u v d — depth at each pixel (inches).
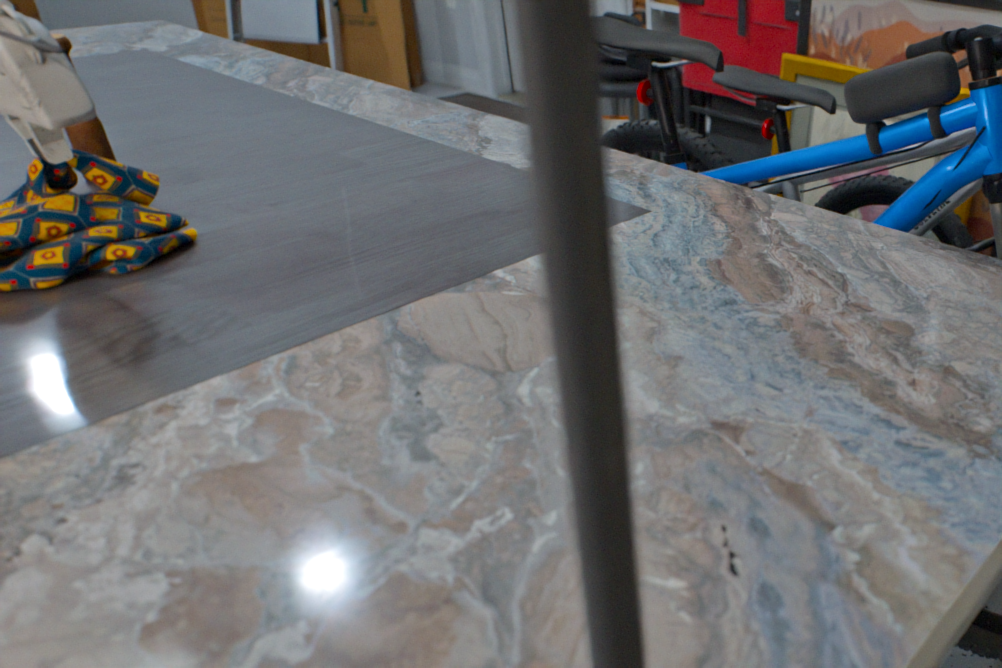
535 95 7.23
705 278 31.11
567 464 9.31
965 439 23.44
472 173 39.00
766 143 106.35
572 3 6.93
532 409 23.48
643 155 112.71
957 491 21.50
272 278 29.12
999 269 33.30
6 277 26.83
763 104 68.55
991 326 29.20
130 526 18.81
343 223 33.39
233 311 27.06
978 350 27.72
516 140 43.55
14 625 16.40
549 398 23.98
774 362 26.34
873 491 21.31
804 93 66.96
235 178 36.79
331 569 18.08
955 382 25.95
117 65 51.36
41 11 170.08
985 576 19.98
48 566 17.70
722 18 100.27
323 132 42.79
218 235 31.80
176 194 34.91
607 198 7.94
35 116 26.32
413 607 17.33
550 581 18.14
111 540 18.42
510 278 30.21
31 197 31.55
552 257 7.99
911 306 30.14
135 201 31.73
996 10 80.82
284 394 23.41
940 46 54.75
